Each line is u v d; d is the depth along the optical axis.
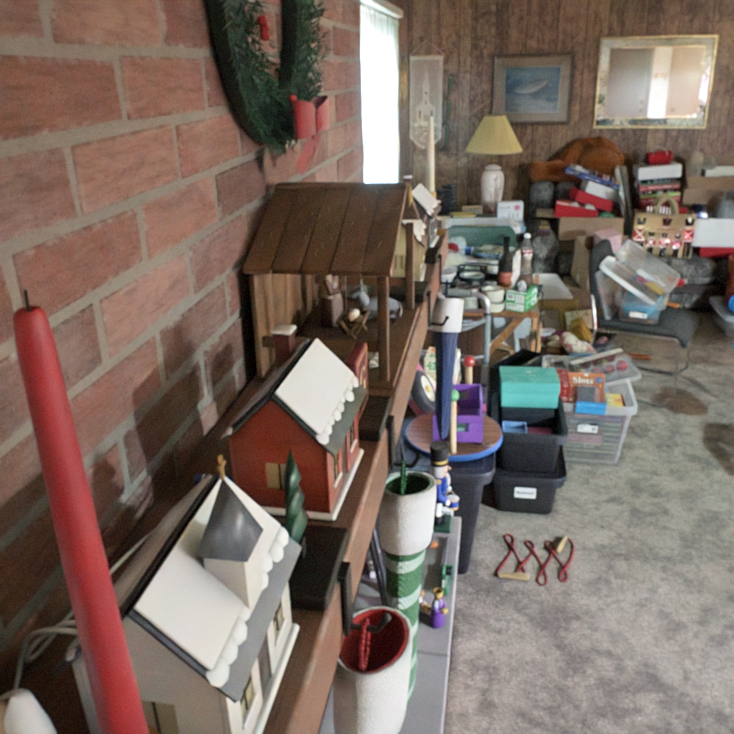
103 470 0.641
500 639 2.357
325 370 0.743
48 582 0.567
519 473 2.939
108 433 0.647
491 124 5.578
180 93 0.762
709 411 3.840
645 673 2.202
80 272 0.589
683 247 5.203
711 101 5.610
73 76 0.566
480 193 6.215
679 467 3.320
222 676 0.404
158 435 0.749
